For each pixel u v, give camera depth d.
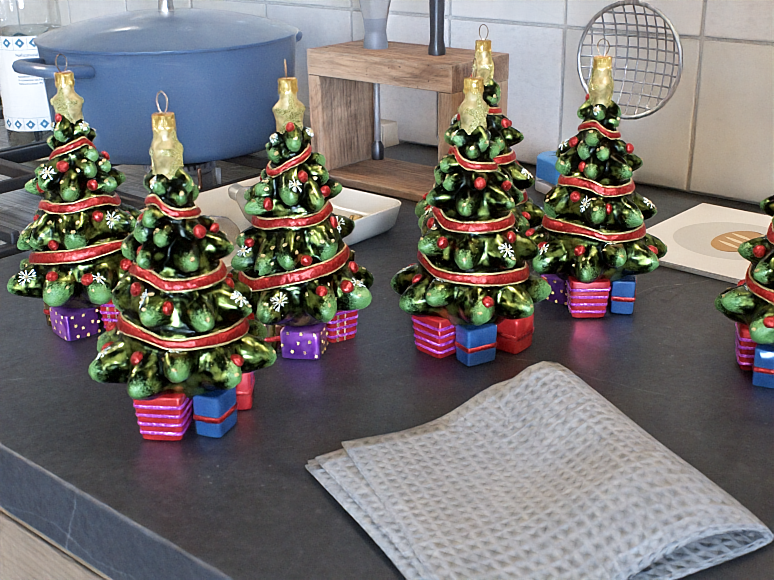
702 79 0.863
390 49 0.910
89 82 0.935
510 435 0.487
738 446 0.498
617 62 0.907
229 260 0.751
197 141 0.954
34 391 0.564
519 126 0.992
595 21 0.910
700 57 0.860
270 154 0.570
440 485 0.457
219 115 0.954
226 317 0.504
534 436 0.479
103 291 0.599
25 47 1.141
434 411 0.536
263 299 0.572
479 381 0.567
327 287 0.577
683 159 0.893
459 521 0.431
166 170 0.485
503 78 0.882
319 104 0.930
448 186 0.565
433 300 0.565
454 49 0.905
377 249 0.775
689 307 0.661
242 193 0.813
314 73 0.923
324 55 0.909
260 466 0.487
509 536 0.418
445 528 0.427
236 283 0.524
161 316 0.485
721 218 0.820
